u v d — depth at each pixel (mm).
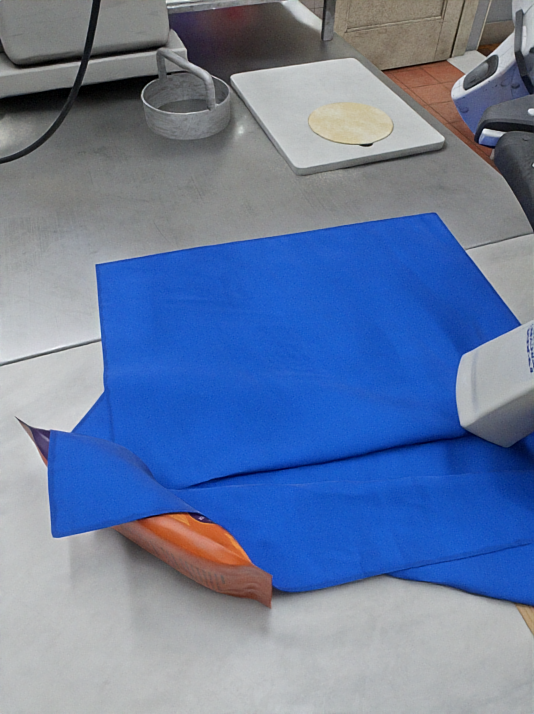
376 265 557
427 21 2788
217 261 559
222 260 560
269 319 506
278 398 437
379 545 364
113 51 774
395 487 387
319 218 610
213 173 668
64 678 317
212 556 294
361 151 682
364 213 617
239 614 341
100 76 788
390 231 594
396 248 575
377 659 325
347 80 816
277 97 778
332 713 307
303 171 661
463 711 308
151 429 424
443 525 376
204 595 348
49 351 482
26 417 435
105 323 501
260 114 744
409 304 520
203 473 396
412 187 652
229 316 508
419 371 467
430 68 2950
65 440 339
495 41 3190
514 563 357
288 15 1029
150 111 711
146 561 362
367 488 387
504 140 359
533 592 340
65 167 675
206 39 948
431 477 393
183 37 954
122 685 315
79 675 318
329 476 402
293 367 467
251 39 949
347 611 342
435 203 631
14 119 756
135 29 757
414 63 2945
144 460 407
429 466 407
